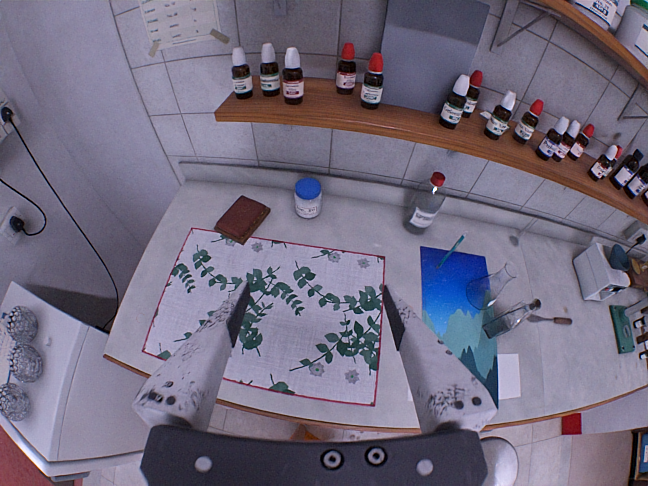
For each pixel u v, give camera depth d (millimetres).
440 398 96
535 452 936
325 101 406
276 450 71
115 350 473
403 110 405
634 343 476
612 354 471
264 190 747
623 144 360
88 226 892
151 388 91
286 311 557
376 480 62
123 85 485
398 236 677
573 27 198
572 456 856
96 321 970
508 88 392
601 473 696
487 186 623
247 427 1082
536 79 352
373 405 456
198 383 101
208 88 506
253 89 431
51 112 529
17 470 519
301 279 600
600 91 298
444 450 69
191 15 353
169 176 783
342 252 643
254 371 484
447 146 377
